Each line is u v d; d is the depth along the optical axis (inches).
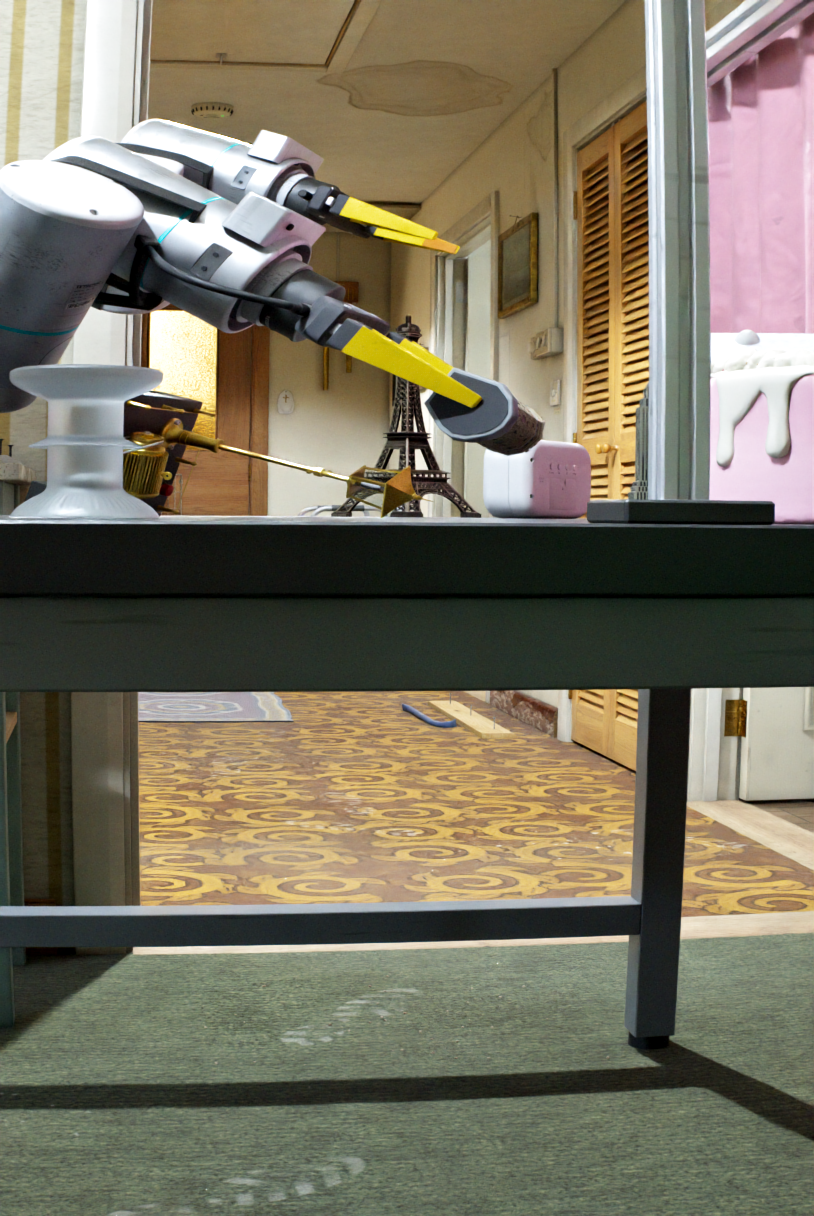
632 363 165.83
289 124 221.41
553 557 26.19
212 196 47.17
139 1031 79.16
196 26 173.91
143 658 25.91
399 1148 63.92
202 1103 68.99
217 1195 58.77
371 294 311.47
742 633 27.03
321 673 26.25
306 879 114.63
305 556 25.73
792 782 145.62
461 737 189.91
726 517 26.90
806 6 60.59
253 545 25.63
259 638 26.11
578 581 26.26
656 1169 61.39
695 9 27.24
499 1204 58.11
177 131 70.40
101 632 25.81
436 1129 66.11
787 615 27.11
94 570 25.36
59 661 25.76
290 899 108.45
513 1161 62.47
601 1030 79.84
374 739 187.80
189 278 44.19
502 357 219.96
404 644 26.38
